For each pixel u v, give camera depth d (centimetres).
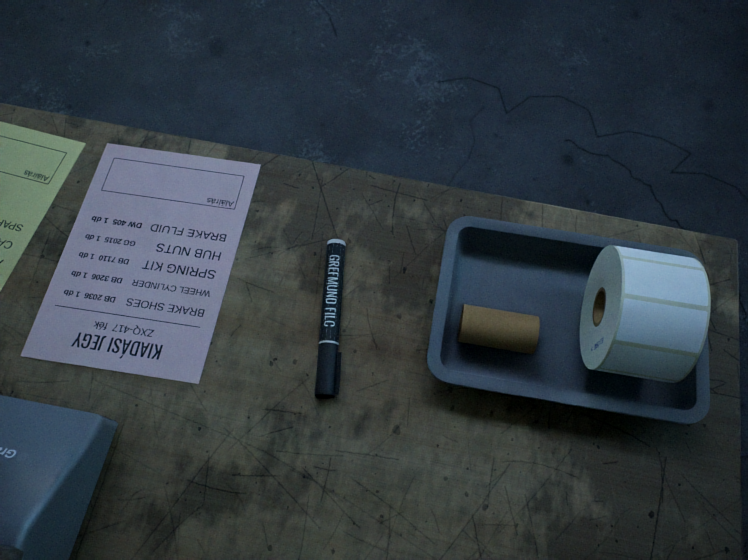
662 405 47.0
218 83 164.5
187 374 47.6
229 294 50.4
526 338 45.9
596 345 43.9
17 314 49.4
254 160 55.5
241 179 54.6
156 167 54.9
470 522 43.8
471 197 54.4
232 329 49.2
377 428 46.3
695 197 153.0
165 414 46.5
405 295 50.6
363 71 166.9
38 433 40.7
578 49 171.3
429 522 43.8
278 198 54.0
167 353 48.2
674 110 163.5
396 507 44.1
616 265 42.5
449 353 48.4
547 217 53.7
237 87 164.1
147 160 55.2
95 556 42.6
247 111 161.0
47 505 37.2
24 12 173.2
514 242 50.8
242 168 55.0
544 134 159.8
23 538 35.5
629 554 43.2
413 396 47.3
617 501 44.5
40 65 165.9
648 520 44.1
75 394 46.9
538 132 160.0
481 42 171.7
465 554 43.0
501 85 165.9
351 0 177.1
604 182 154.3
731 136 160.5
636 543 43.5
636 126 161.3
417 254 52.1
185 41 170.0
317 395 46.1
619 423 46.8
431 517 43.9
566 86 166.1
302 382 47.6
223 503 44.0
